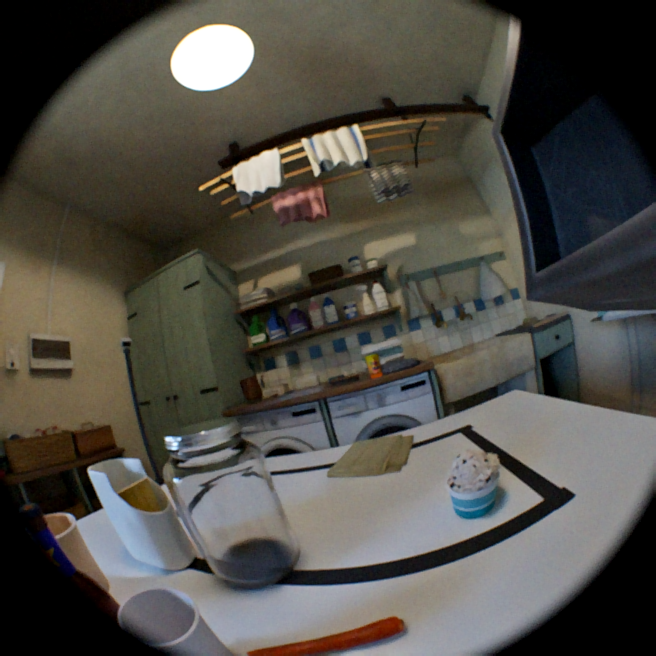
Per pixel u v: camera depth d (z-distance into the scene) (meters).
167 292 1.627
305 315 2.056
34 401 0.651
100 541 0.219
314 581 0.214
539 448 0.338
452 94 1.144
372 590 0.180
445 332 1.855
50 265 0.905
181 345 1.561
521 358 1.247
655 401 0.387
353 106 1.292
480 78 0.914
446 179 1.958
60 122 0.382
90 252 1.324
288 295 1.847
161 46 0.395
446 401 1.313
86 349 1.210
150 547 0.208
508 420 0.534
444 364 1.337
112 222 1.542
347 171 2.074
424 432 0.706
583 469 0.200
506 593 0.095
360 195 2.075
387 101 1.215
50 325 0.898
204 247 2.298
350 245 2.048
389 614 0.132
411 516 0.325
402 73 0.985
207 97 0.908
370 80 1.054
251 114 1.177
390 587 0.178
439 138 1.698
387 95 1.200
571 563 0.073
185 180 1.556
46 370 0.809
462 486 0.270
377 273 1.857
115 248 1.631
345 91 1.141
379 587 0.183
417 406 1.308
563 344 1.177
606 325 0.832
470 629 0.071
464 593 0.126
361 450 0.673
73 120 0.454
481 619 0.078
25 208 0.565
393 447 0.632
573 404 0.404
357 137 1.014
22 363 0.614
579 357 1.142
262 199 2.185
